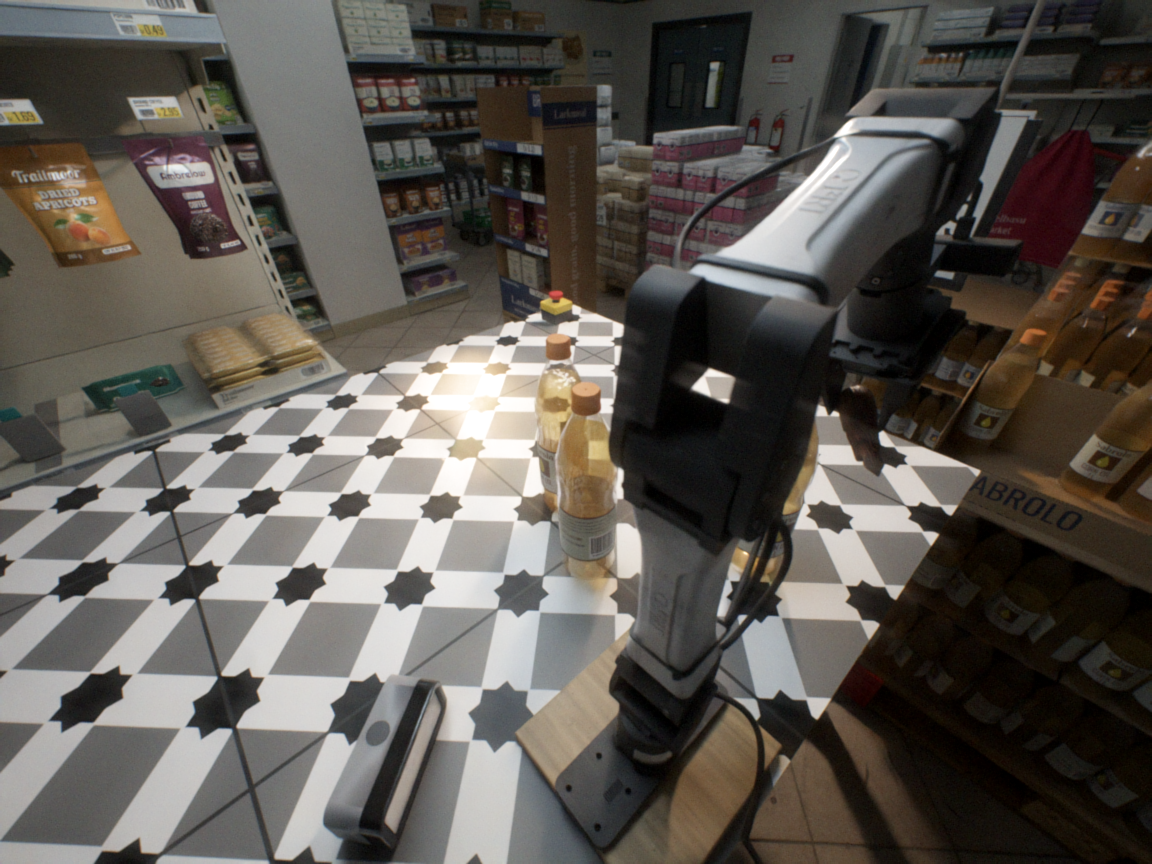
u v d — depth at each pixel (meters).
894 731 1.331
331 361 1.293
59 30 0.724
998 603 1.026
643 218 3.596
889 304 0.380
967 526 1.071
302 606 0.640
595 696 0.525
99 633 0.614
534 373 1.144
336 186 3.040
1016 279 4.094
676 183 3.132
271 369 1.187
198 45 0.920
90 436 1.029
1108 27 4.327
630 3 7.379
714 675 0.428
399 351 3.269
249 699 0.544
